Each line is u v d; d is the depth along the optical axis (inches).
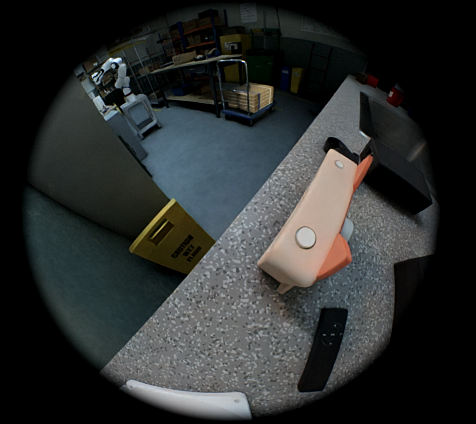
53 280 4.91
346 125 7.61
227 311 3.82
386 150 4.34
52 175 8.92
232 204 46.15
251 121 62.41
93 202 16.23
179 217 22.74
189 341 3.39
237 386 2.45
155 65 66.16
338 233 2.24
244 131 63.64
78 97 7.27
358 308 3.10
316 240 2.27
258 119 68.23
